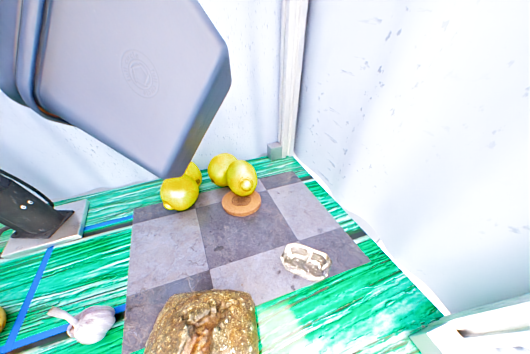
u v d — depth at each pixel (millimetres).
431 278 275
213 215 393
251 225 373
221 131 459
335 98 336
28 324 268
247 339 190
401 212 287
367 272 304
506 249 190
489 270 208
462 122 192
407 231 279
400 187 281
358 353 235
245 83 393
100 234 371
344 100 319
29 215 329
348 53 283
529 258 176
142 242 353
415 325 253
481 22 161
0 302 289
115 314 273
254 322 217
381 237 341
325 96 355
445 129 208
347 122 327
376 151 287
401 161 267
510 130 159
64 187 430
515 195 167
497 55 160
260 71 397
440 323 229
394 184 290
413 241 273
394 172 283
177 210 392
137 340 250
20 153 358
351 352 236
